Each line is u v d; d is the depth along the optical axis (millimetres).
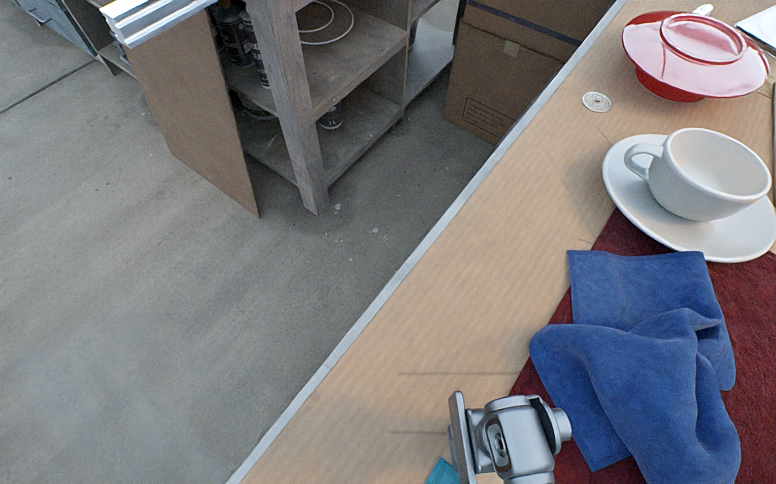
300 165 1252
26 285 1322
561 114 484
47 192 1514
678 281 345
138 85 1825
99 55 1764
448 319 351
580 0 1093
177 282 1333
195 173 1570
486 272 375
